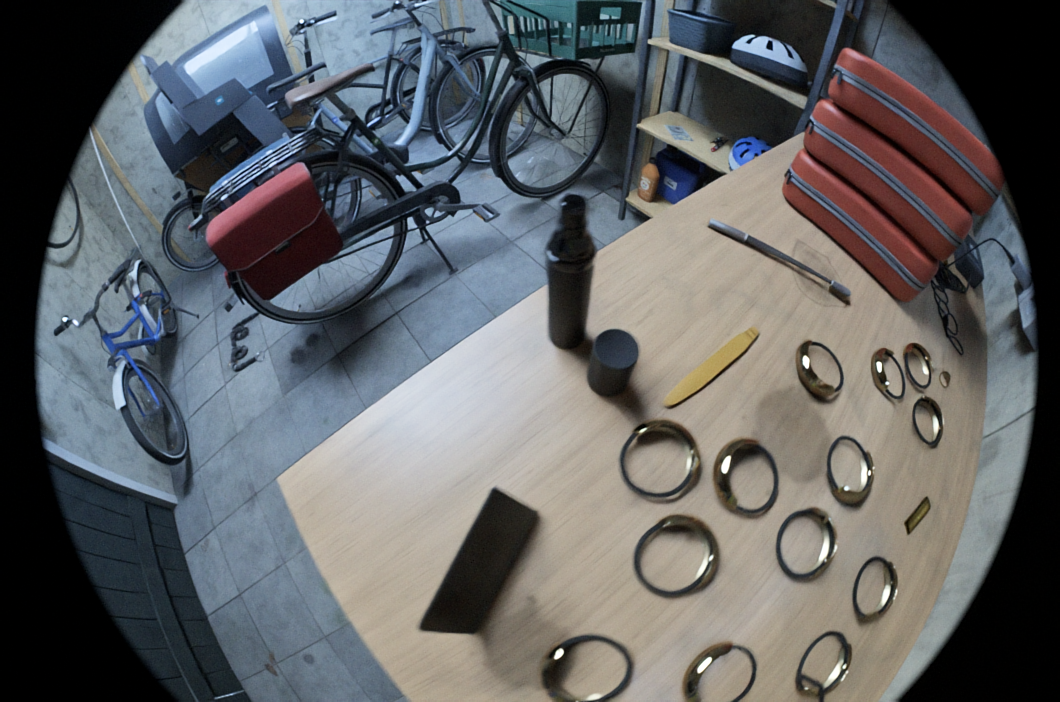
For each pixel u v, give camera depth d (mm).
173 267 1661
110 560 465
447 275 1510
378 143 984
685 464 251
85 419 618
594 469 253
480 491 248
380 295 1477
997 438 181
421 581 216
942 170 180
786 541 213
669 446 258
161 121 753
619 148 1688
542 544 229
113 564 469
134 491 764
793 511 224
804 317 311
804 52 671
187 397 1261
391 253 1364
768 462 245
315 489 248
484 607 198
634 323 312
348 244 1135
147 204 1244
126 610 402
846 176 299
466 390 287
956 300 322
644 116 1423
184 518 971
